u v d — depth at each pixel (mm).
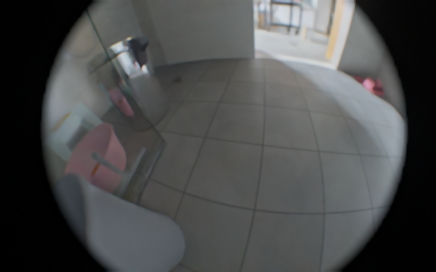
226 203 288
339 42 592
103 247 52
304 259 157
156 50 1012
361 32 408
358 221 166
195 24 737
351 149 308
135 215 137
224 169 352
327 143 346
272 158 352
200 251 209
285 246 192
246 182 318
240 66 799
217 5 599
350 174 258
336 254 137
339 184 252
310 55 935
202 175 347
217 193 308
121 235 82
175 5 616
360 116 390
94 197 84
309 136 378
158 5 611
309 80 614
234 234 233
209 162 372
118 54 265
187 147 418
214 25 726
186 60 1017
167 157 400
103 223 70
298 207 248
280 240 205
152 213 202
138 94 391
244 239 222
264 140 397
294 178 300
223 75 730
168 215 274
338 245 150
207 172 351
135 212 145
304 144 362
